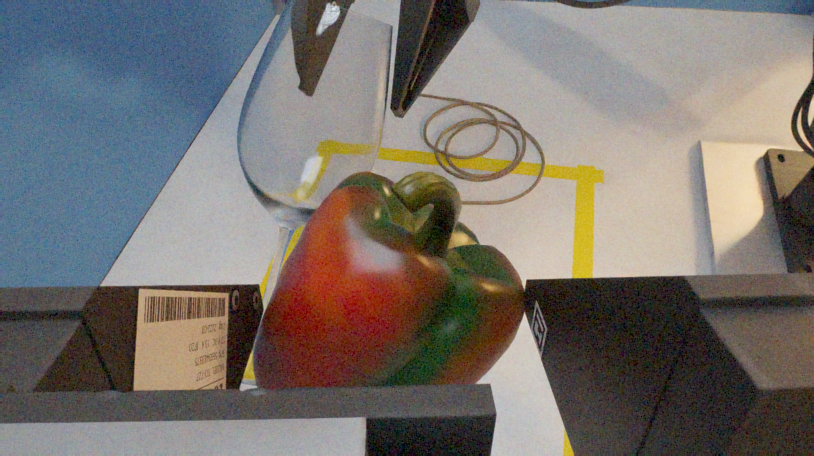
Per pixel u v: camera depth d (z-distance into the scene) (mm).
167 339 94
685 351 75
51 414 53
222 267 613
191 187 697
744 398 62
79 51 544
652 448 85
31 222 518
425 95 753
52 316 69
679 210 596
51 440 50
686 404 74
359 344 134
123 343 79
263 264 610
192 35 718
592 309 109
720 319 69
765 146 626
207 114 777
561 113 709
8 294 71
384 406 54
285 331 144
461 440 55
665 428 80
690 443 74
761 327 68
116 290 78
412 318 132
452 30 316
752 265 535
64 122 539
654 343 83
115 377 77
